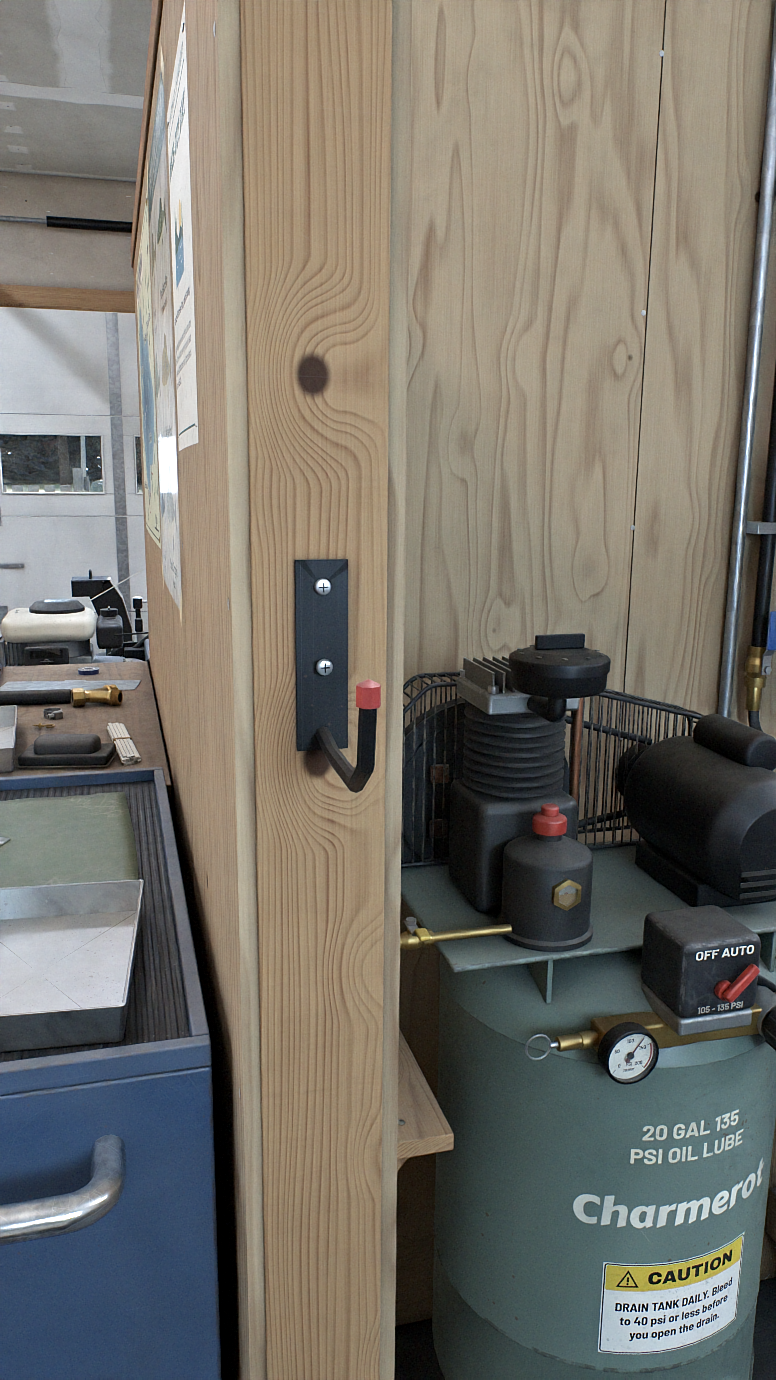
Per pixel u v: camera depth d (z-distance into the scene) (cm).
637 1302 103.0
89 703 175.3
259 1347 66.2
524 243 127.4
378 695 46.4
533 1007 101.4
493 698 103.0
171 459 100.8
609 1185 100.4
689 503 141.1
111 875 97.3
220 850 69.5
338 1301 66.6
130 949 76.7
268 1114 62.3
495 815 105.6
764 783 105.0
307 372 53.7
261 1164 63.4
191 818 99.4
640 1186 100.1
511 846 102.9
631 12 125.0
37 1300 67.6
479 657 137.6
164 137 89.5
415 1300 157.2
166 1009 73.8
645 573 141.6
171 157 81.2
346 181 52.2
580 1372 105.6
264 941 59.8
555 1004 100.6
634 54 126.2
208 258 58.9
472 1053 107.1
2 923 86.9
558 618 139.5
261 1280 65.2
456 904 110.7
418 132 121.3
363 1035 62.9
